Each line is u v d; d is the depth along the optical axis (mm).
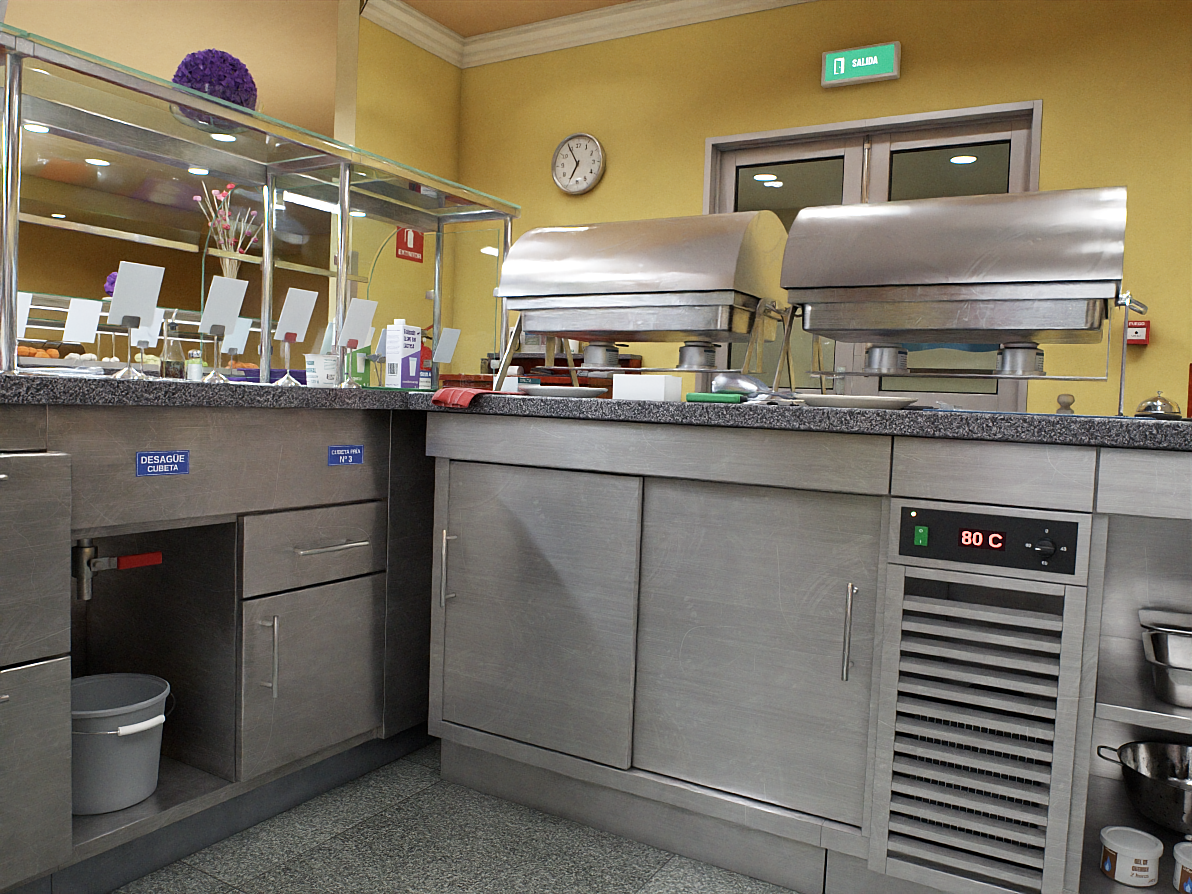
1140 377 3399
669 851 1751
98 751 1515
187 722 1752
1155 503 1255
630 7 4405
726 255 1818
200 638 1723
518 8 4498
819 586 1567
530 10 4517
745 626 1639
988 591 1896
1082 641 1306
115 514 1432
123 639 1856
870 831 1470
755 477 1559
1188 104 3293
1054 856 1330
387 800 1923
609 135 4556
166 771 1720
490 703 1914
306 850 1694
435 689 1987
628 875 1656
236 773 1683
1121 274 1450
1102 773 1792
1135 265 3398
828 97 3984
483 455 1859
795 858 1620
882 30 3856
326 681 1850
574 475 1793
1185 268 3314
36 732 1309
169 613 1772
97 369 2031
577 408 1697
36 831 1315
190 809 1605
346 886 1576
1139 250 3390
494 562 1900
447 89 4936
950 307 1625
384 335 2673
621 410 1649
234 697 1677
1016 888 1390
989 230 1577
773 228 1976
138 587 1823
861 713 1535
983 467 1370
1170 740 1730
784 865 1631
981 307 1598
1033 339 1746
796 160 4172
